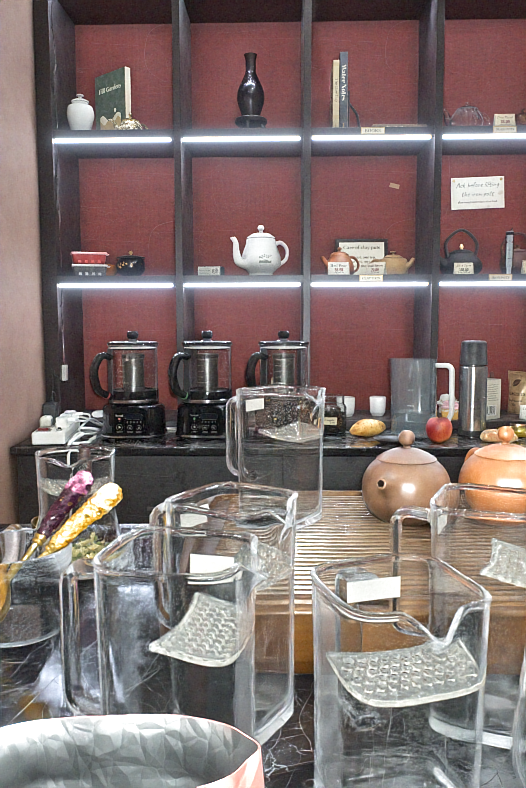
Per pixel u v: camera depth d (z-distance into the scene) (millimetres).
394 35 2298
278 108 2330
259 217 2367
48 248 2124
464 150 2266
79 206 2375
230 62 2320
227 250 2380
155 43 2320
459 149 2252
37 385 2099
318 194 2354
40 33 2063
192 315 2356
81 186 2372
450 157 2331
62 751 245
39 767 244
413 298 2380
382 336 2395
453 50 2298
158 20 2286
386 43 2301
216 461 1877
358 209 2356
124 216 2378
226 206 2366
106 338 2421
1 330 1827
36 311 2091
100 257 2172
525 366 2393
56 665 564
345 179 2347
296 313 2395
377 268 2154
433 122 2081
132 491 1891
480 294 2373
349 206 2356
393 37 2299
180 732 246
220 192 2362
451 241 2358
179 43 2056
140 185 2367
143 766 247
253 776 223
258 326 2403
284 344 1919
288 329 2401
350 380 2413
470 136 2066
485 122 2317
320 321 2396
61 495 669
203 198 2365
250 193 2360
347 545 684
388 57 2305
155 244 2385
